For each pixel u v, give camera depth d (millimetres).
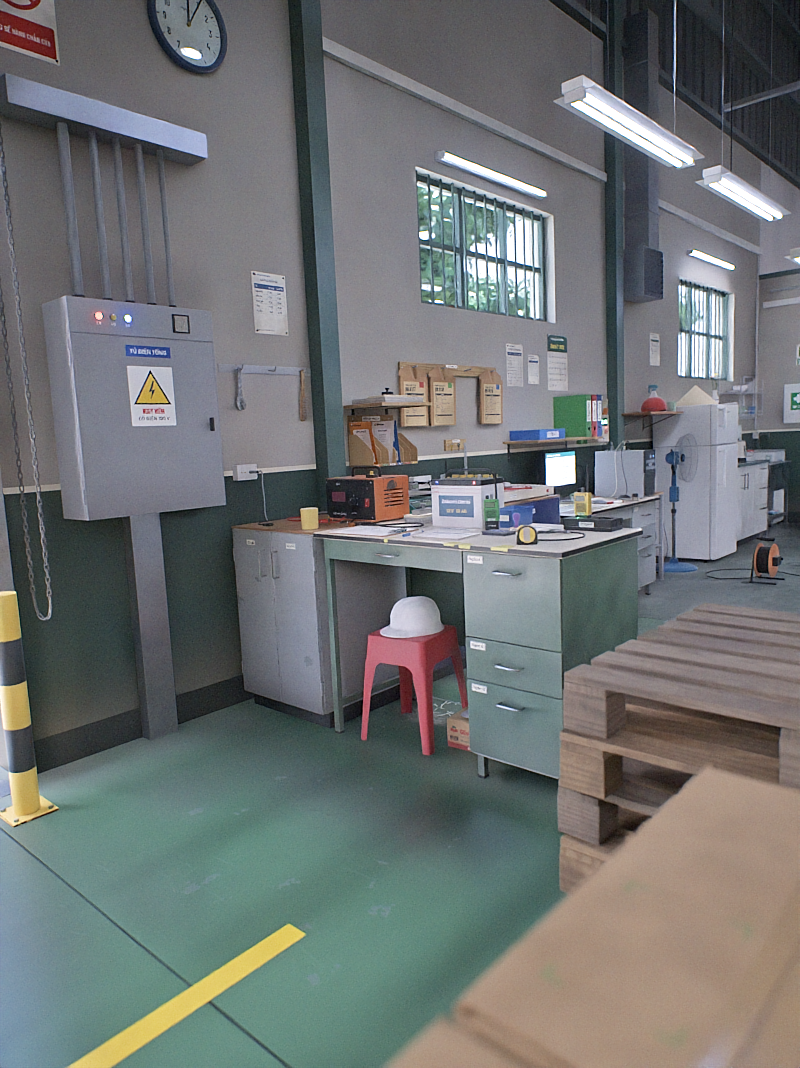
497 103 5080
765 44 9245
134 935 1998
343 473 4065
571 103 3183
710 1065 501
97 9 3047
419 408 4590
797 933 625
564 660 2484
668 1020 541
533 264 5582
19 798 2662
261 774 2933
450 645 3198
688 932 633
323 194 3855
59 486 3035
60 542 3051
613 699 1770
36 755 3024
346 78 4062
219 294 3544
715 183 4406
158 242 3299
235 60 3541
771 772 1555
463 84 4801
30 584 2972
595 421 5741
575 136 5851
